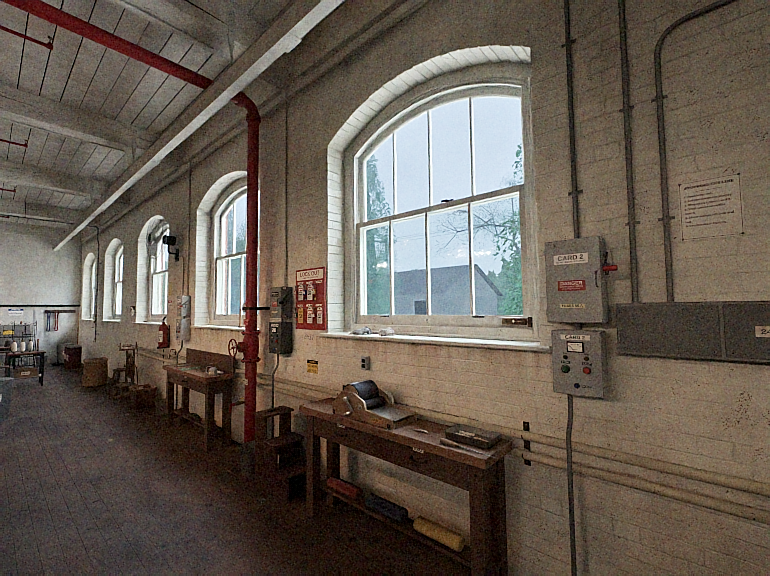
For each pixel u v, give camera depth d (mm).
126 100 4370
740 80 1430
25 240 10367
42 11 2529
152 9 2706
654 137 1609
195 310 5062
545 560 1849
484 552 1702
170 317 5710
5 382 4982
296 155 3505
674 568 1509
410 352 2482
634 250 1624
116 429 4575
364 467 2736
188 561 2147
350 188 3245
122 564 2128
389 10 2704
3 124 4894
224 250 5291
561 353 1715
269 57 2673
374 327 2990
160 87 4126
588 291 1642
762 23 1394
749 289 1391
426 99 2742
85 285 11041
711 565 1434
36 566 2120
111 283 9141
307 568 2078
